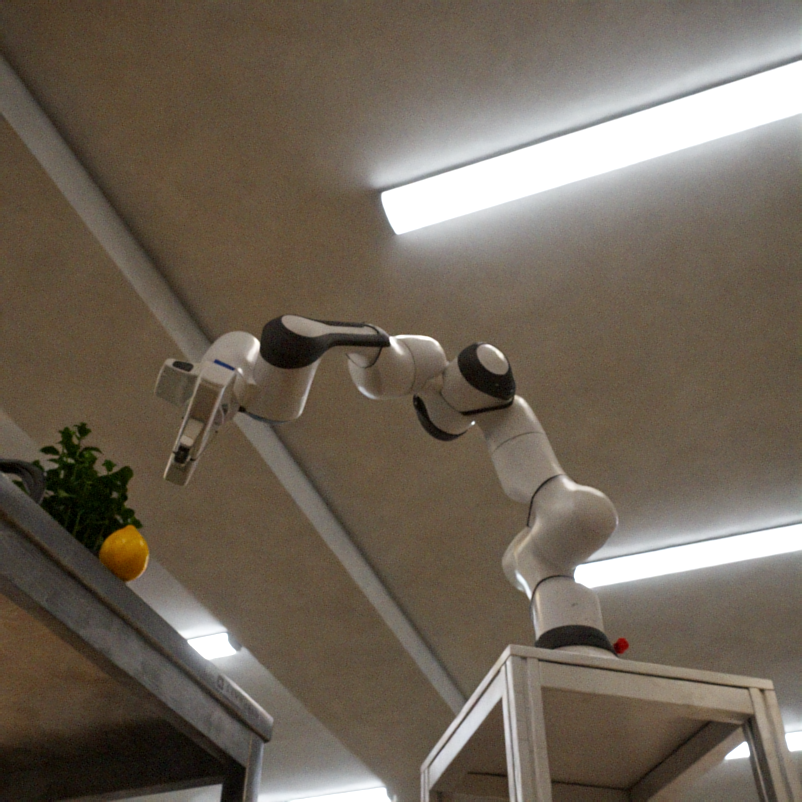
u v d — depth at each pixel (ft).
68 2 8.527
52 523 3.494
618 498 13.945
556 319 11.319
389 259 10.648
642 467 13.406
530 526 5.621
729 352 11.728
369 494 13.880
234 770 4.478
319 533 13.575
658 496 13.908
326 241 10.463
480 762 5.123
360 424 12.728
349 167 9.764
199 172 9.815
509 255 10.605
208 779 4.558
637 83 9.084
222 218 10.239
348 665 16.531
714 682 4.426
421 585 15.727
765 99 8.979
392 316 11.283
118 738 4.648
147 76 9.038
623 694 4.263
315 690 17.239
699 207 10.135
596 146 9.349
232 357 5.081
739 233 10.389
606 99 9.205
